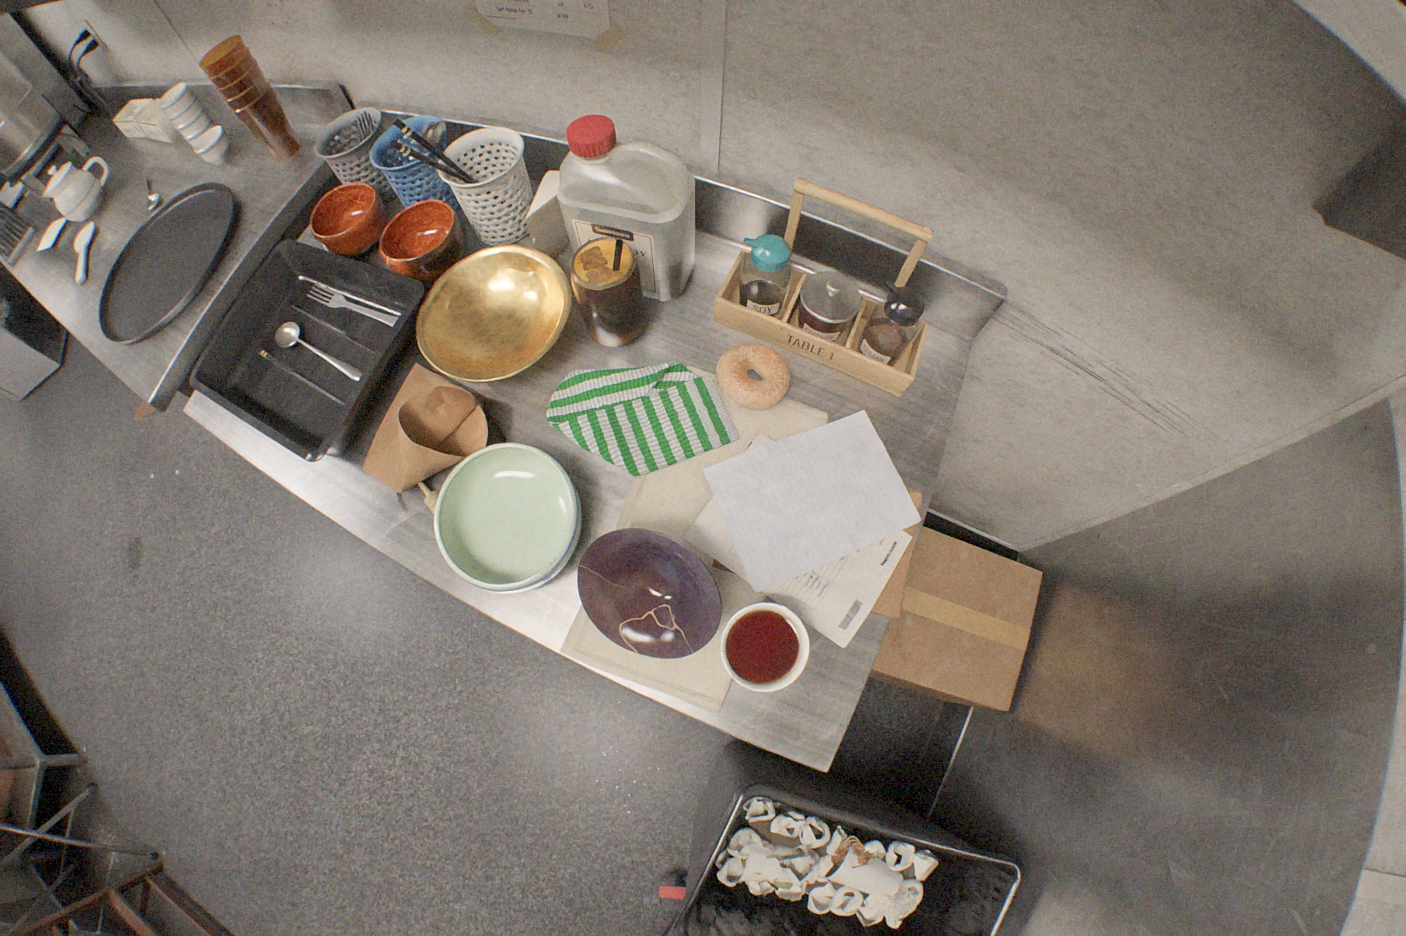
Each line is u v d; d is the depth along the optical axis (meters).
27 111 0.666
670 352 0.678
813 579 0.579
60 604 1.380
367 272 0.655
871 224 0.633
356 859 1.181
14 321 1.431
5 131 0.632
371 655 1.372
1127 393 0.643
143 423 1.619
